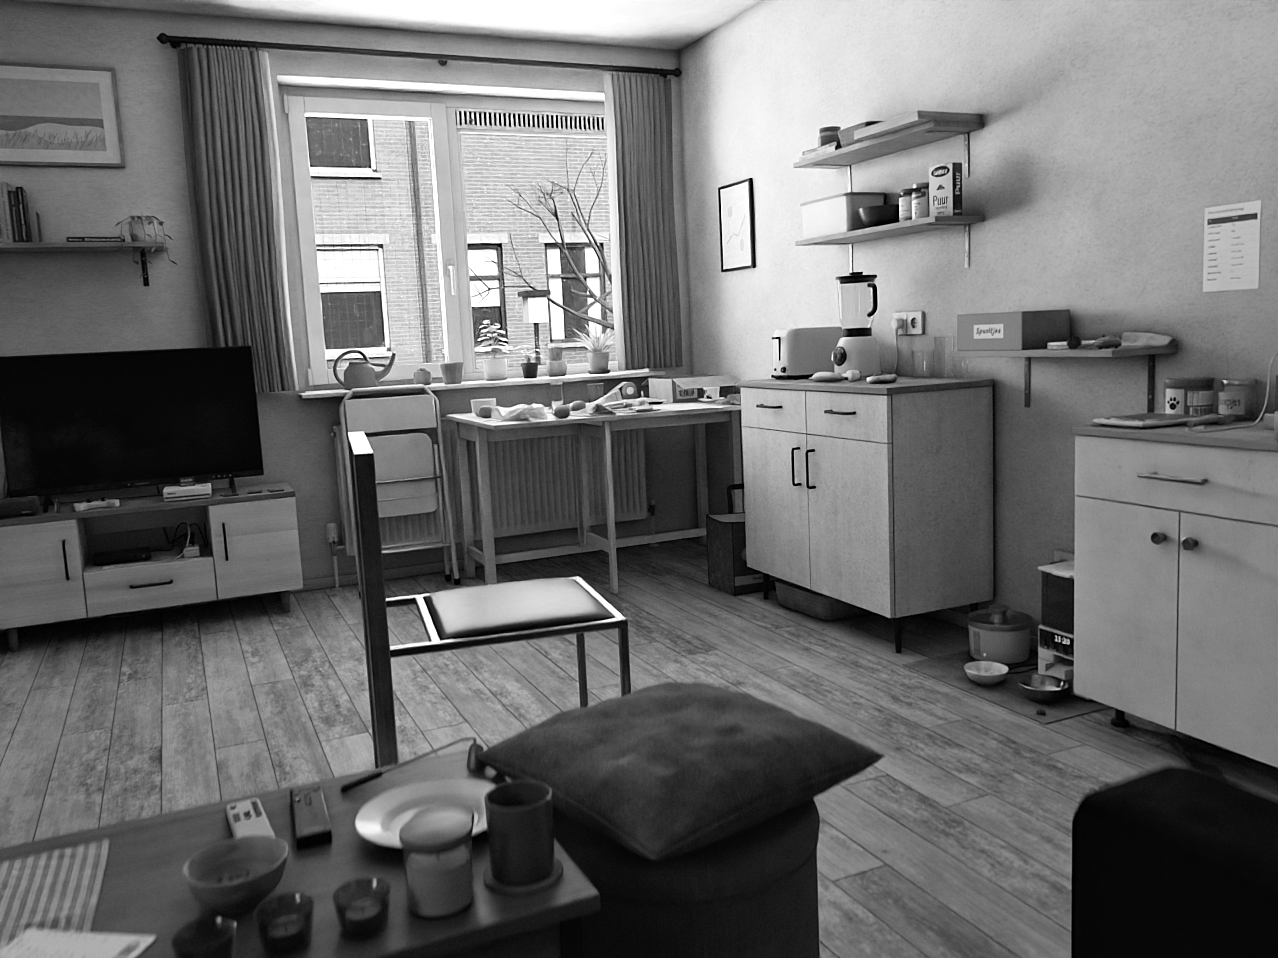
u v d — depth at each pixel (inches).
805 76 164.09
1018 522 131.57
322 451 181.07
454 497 186.44
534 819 47.34
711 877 52.49
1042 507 127.68
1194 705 93.00
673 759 53.88
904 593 129.99
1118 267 114.28
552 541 200.47
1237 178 100.89
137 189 165.37
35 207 159.90
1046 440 126.06
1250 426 94.73
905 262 146.54
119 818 95.42
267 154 169.72
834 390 135.27
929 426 129.04
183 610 171.91
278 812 56.88
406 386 180.35
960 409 130.80
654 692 63.43
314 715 119.76
